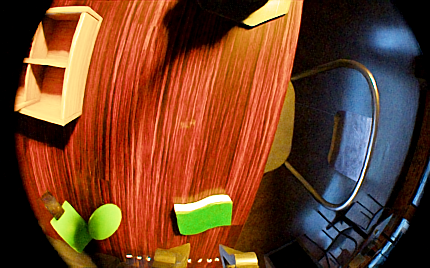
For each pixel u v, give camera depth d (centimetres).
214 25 27.9
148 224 33.7
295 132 151.3
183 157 32.2
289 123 70.2
